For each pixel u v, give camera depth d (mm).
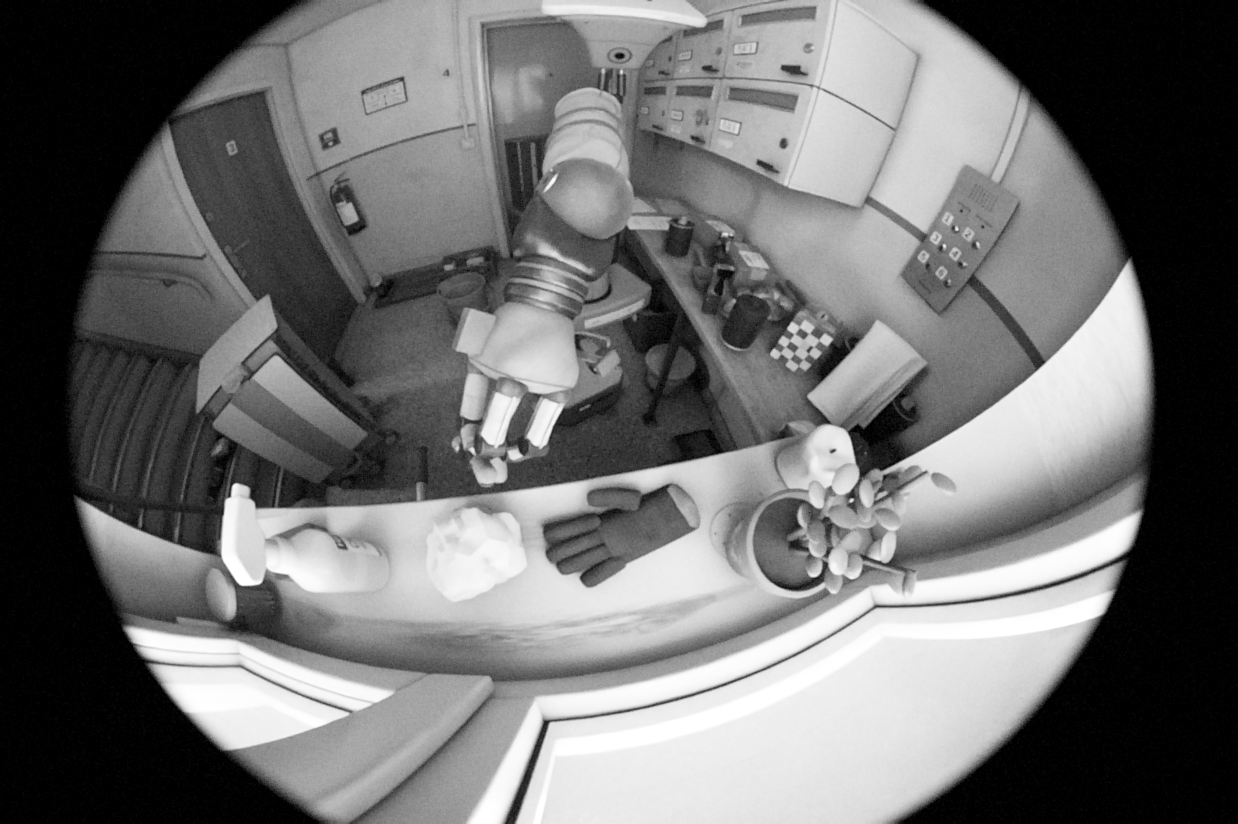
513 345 185
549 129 1475
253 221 699
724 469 346
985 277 243
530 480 1273
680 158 1126
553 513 311
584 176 166
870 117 246
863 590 216
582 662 223
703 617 252
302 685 93
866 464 508
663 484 334
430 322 1806
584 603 260
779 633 204
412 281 2083
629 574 278
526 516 307
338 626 203
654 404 1314
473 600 252
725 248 754
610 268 896
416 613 234
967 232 234
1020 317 195
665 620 251
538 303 193
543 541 294
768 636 207
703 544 297
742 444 1256
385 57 539
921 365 387
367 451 1192
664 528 291
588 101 209
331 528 271
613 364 275
